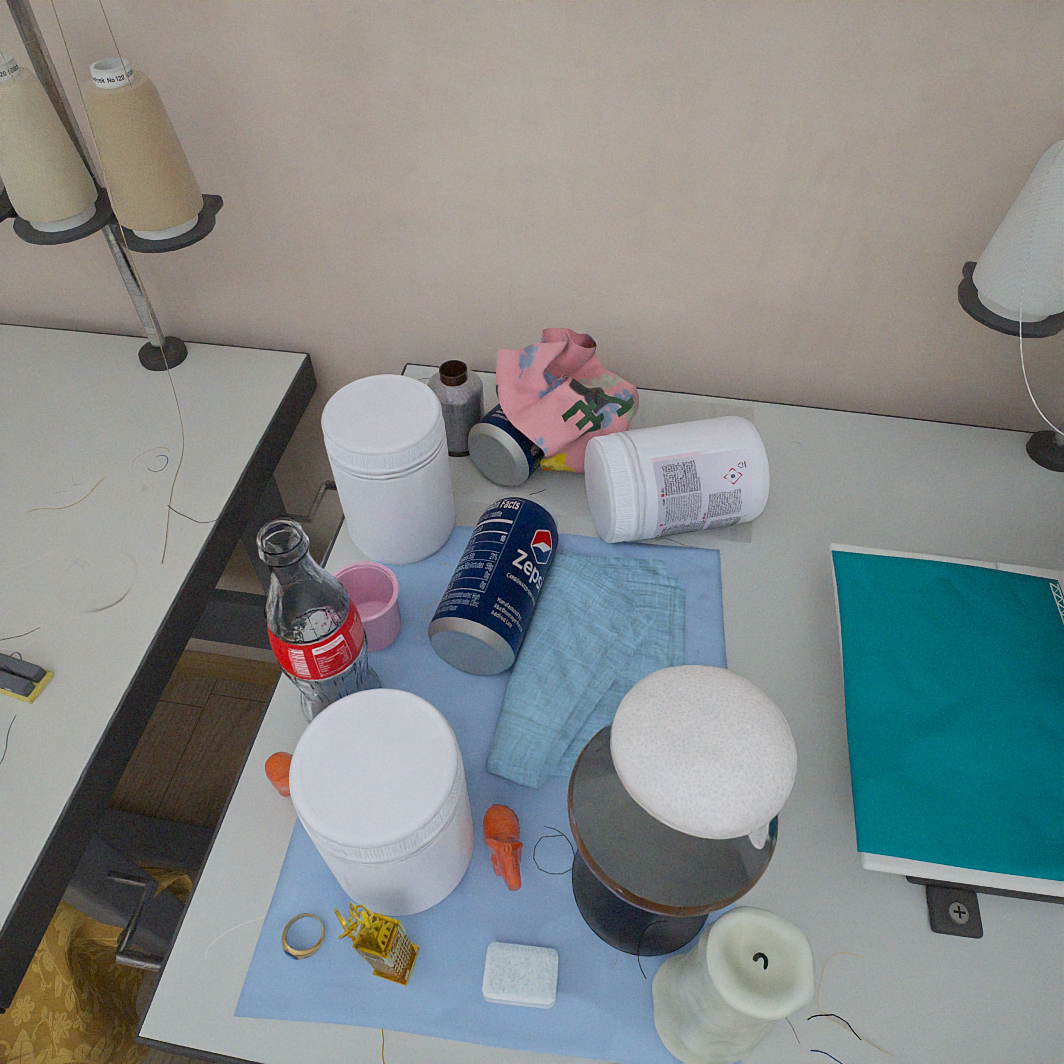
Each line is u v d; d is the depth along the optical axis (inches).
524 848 18.02
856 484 25.49
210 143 25.03
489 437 23.74
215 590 37.05
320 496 32.29
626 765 11.60
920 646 18.69
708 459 21.87
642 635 21.34
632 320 27.69
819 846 18.09
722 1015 12.79
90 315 31.41
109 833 45.47
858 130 21.73
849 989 16.18
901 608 19.38
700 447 21.99
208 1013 15.83
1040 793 16.35
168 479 25.47
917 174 22.36
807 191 23.27
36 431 26.91
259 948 16.58
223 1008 15.89
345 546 23.72
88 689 20.57
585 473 24.21
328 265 27.91
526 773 18.30
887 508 24.83
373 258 27.41
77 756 19.37
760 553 23.64
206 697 53.40
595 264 26.25
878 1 19.31
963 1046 15.48
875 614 19.26
